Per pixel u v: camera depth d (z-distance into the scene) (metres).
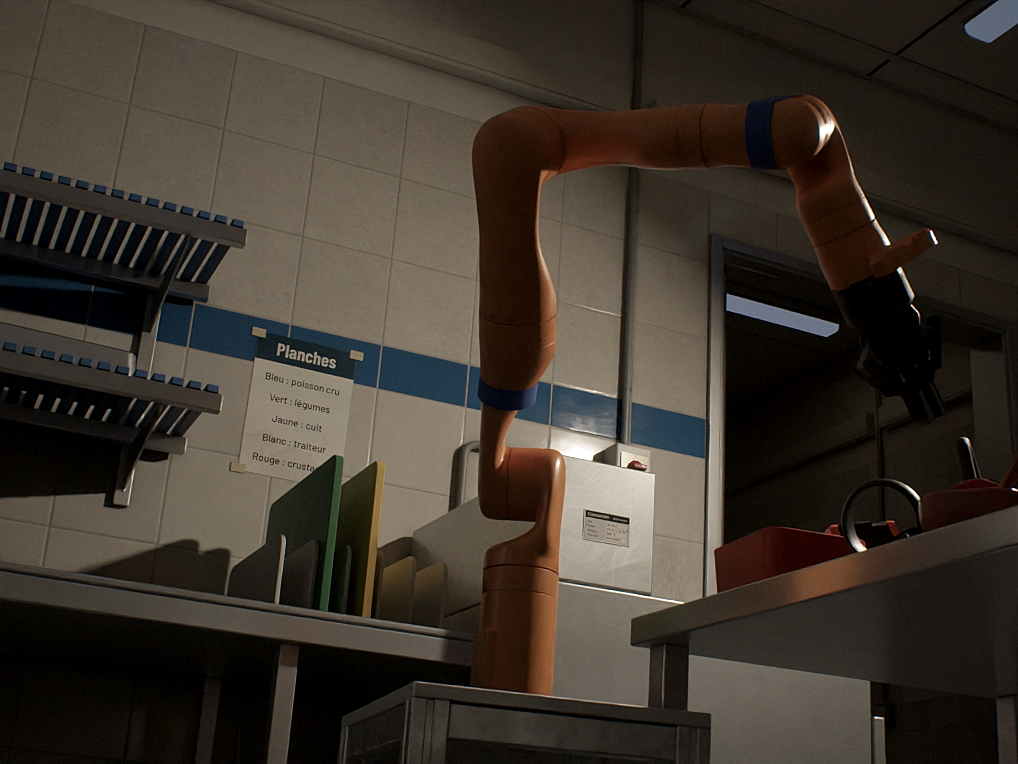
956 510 1.417
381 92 3.061
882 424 5.211
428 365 2.910
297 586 2.240
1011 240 3.741
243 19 2.965
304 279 2.846
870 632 1.671
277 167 2.895
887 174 3.609
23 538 2.457
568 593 2.152
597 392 3.070
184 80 2.862
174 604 1.970
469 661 2.138
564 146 1.552
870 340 1.413
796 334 5.442
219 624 1.990
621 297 3.174
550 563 1.640
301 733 2.568
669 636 1.782
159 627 1.993
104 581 1.937
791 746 2.243
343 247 2.906
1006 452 3.567
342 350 2.834
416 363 2.899
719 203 3.384
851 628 1.655
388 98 3.064
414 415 2.862
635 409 3.100
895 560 1.400
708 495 3.102
